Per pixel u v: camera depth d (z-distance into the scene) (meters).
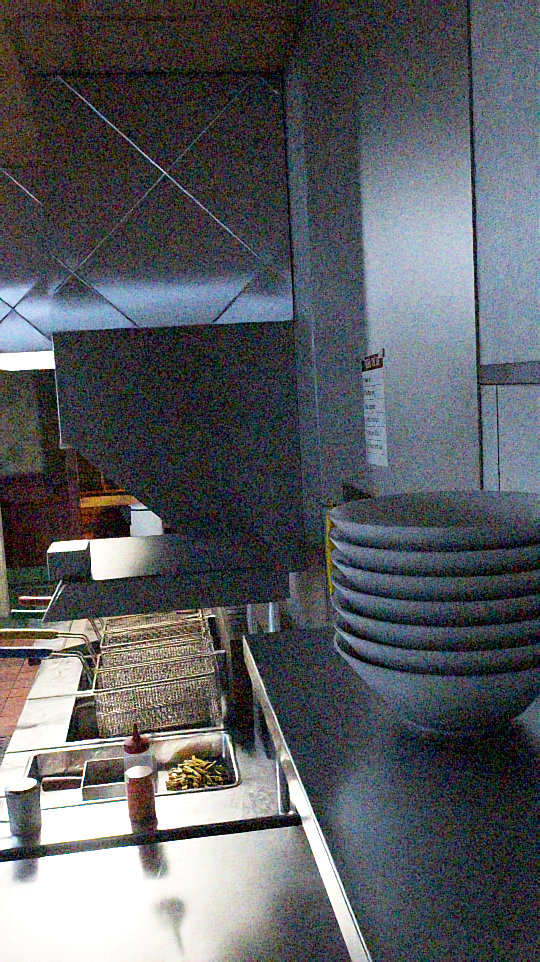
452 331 1.084
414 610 0.627
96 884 1.641
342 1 1.505
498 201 0.930
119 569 1.826
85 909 1.564
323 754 0.658
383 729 0.699
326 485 1.947
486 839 0.526
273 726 0.748
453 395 1.097
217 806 1.899
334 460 1.842
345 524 0.661
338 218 1.650
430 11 1.082
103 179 2.116
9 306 2.929
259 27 1.868
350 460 1.693
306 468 2.185
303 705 0.760
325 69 1.669
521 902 0.462
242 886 1.608
